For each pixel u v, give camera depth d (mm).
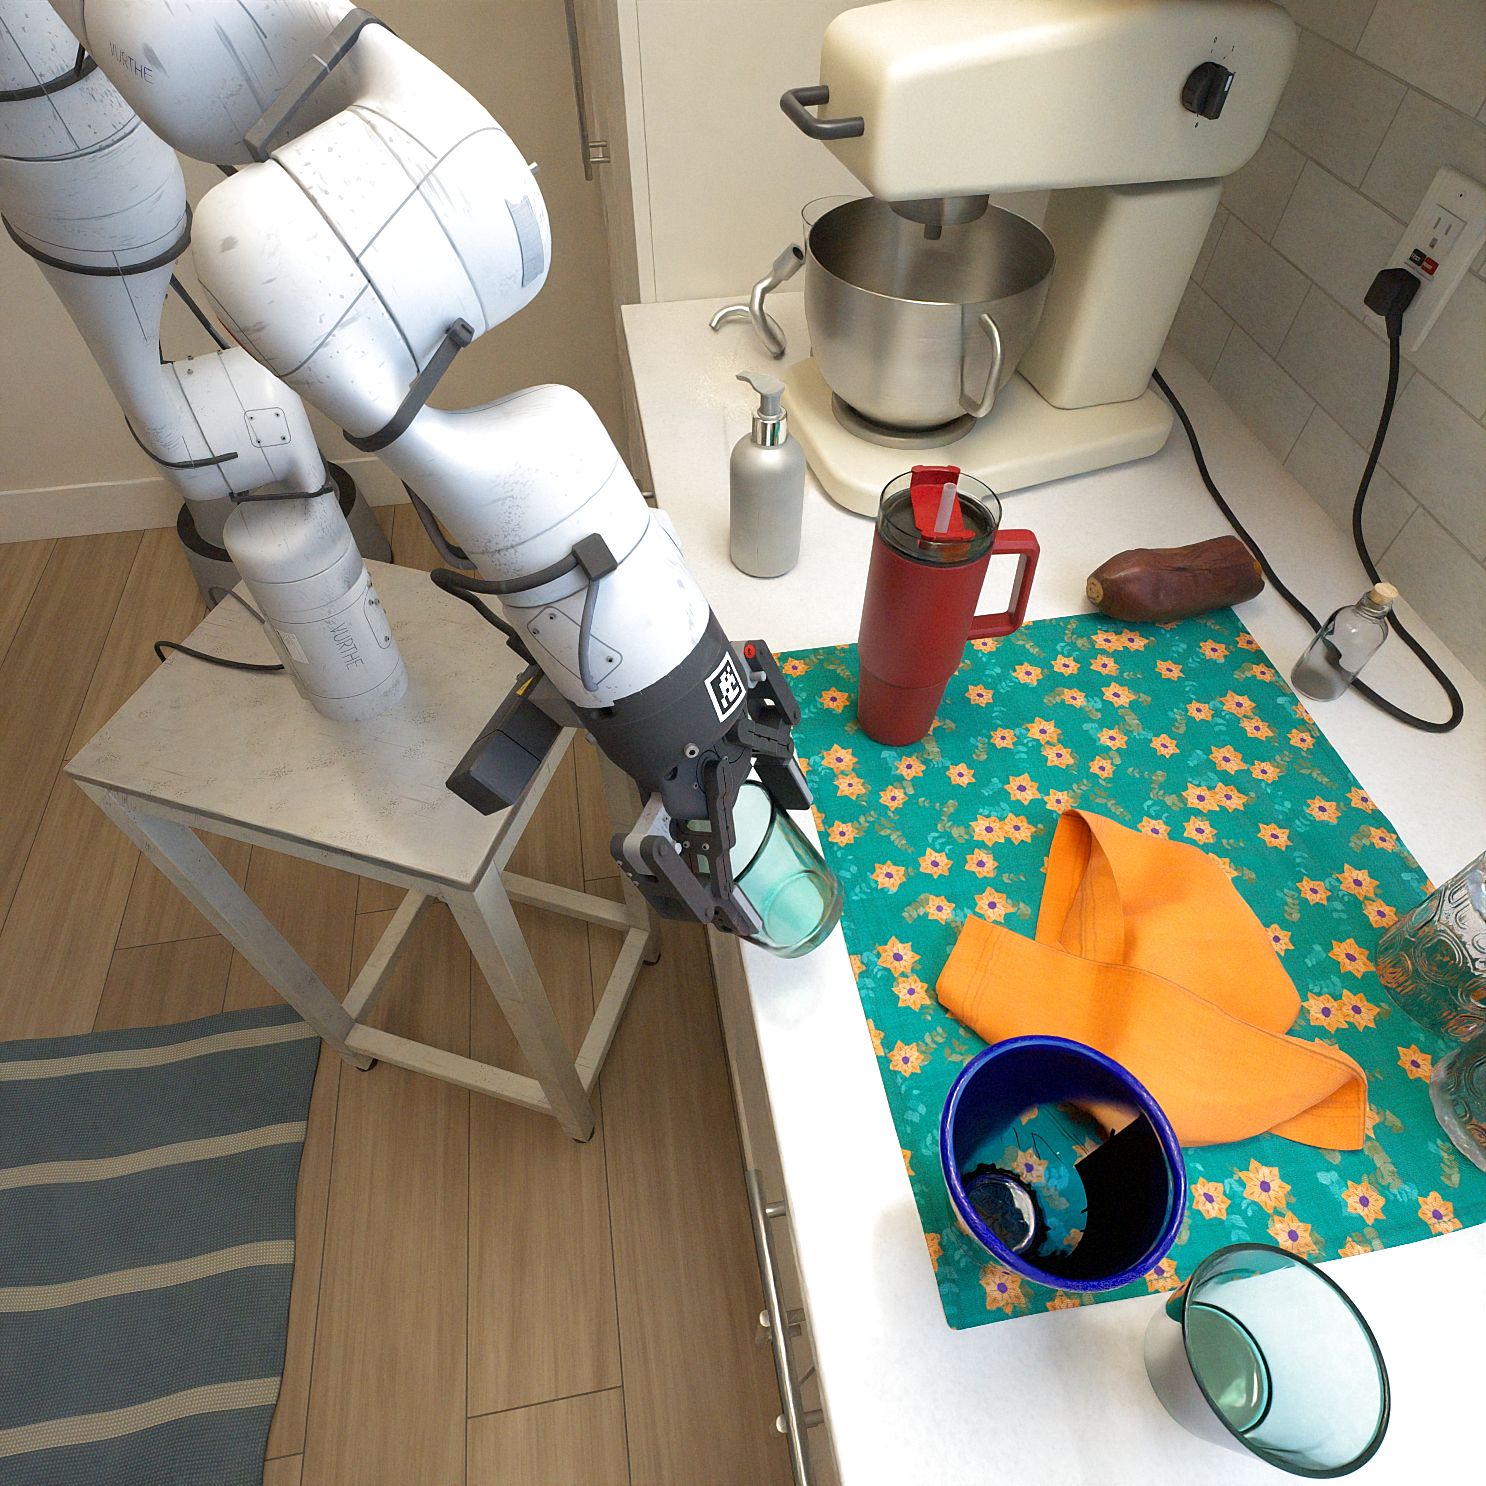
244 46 268
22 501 2142
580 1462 1141
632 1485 1128
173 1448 1142
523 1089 1290
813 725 692
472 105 268
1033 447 850
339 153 257
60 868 1661
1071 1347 450
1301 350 860
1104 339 833
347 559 747
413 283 269
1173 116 685
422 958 1557
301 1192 1330
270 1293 1244
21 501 2141
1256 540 831
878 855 622
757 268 1092
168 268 517
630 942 1430
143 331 536
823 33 921
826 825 637
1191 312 1008
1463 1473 421
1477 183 672
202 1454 1137
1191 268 805
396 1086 1425
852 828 635
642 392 977
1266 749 681
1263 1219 485
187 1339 1214
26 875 1652
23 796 1759
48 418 2017
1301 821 641
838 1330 453
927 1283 466
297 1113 1390
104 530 2236
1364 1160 503
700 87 939
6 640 2016
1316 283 832
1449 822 642
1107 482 884
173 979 1531
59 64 411
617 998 1373
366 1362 1204
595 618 345
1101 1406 435
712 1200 1327
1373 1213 487
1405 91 721
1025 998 544
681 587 364
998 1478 418
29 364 1923
